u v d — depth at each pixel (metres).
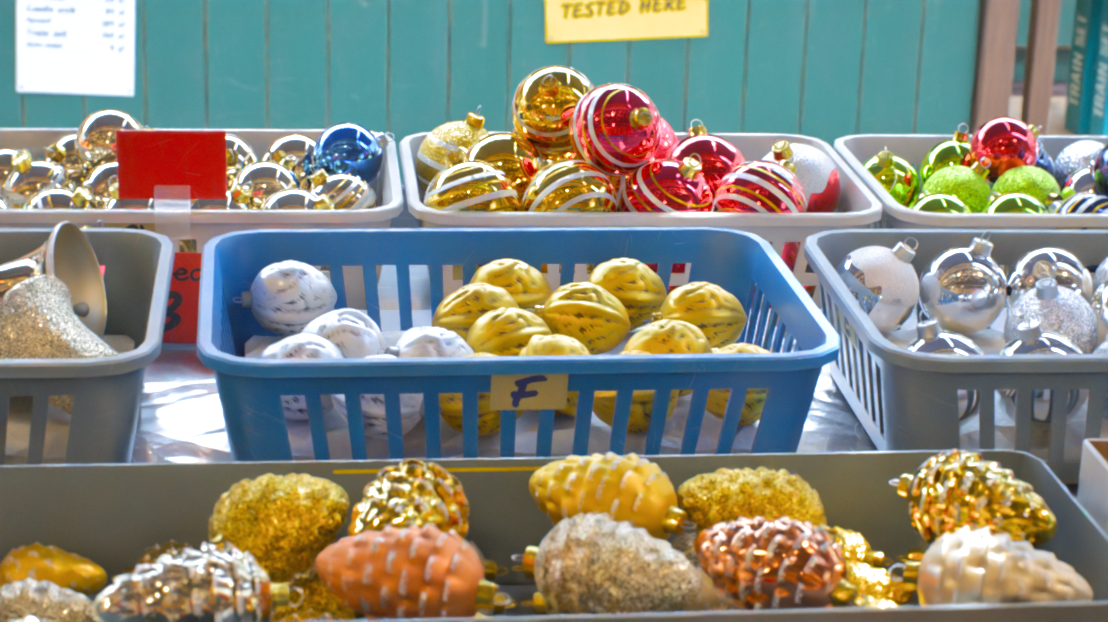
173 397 1.000
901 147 1.383
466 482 0.813
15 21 4.166
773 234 1.214
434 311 1.045
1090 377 0.908
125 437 0.892
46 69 4.197
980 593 0.717
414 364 0.872
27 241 1.021
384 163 1.305
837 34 4.330
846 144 1.370
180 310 1.071
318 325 0.943
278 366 0.865
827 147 1.350
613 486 0.771
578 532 0.726
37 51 4.185
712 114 4.355
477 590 0.713
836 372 1.032
